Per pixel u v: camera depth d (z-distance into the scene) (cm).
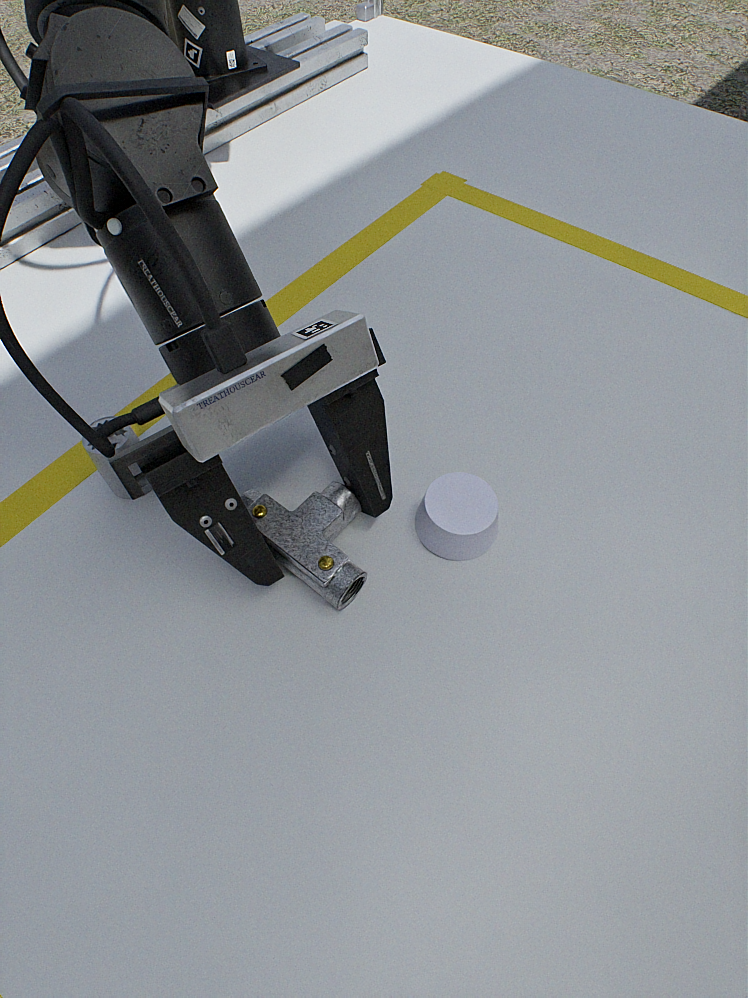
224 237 25.1
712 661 29.4
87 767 26.9
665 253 48.4
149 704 28.5
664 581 31.9
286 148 58.4
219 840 25.2
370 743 27.5
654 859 24.7
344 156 57.4
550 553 32.9
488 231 50.1
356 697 28.6
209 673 29.3
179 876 24.5
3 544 33.4
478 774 26.7
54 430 38.1
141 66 21.5
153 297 24.5
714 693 28.5
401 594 31.6
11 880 24.4
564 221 50.9
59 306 45.1
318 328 23.6
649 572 32.2
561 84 66.6
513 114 62.3
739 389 39.8
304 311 44.4
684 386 40.0
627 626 30.5
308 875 24.5
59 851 25.0
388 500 32.2
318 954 23.0
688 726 27.7
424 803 26.0
